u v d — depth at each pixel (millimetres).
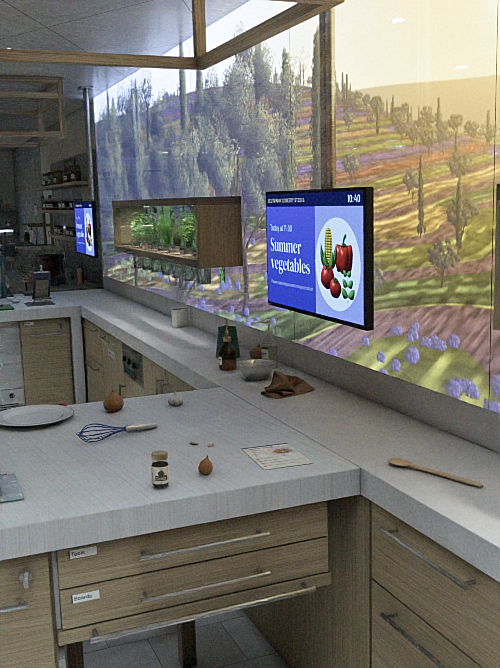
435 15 2442
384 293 2845
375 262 2884
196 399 3070
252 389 3210
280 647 2954
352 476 2240
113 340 5158
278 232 2984
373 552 2251
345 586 2428
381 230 2829
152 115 5343
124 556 2044
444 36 2410
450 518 1876
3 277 6604
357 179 2952
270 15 3522
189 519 2066
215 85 4216
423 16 2498
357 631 2380
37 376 6022
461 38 2338
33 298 6505
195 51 3012
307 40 3222
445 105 2434
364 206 2400
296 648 2816
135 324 5023
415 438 2504
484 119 2275
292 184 3461
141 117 5598
